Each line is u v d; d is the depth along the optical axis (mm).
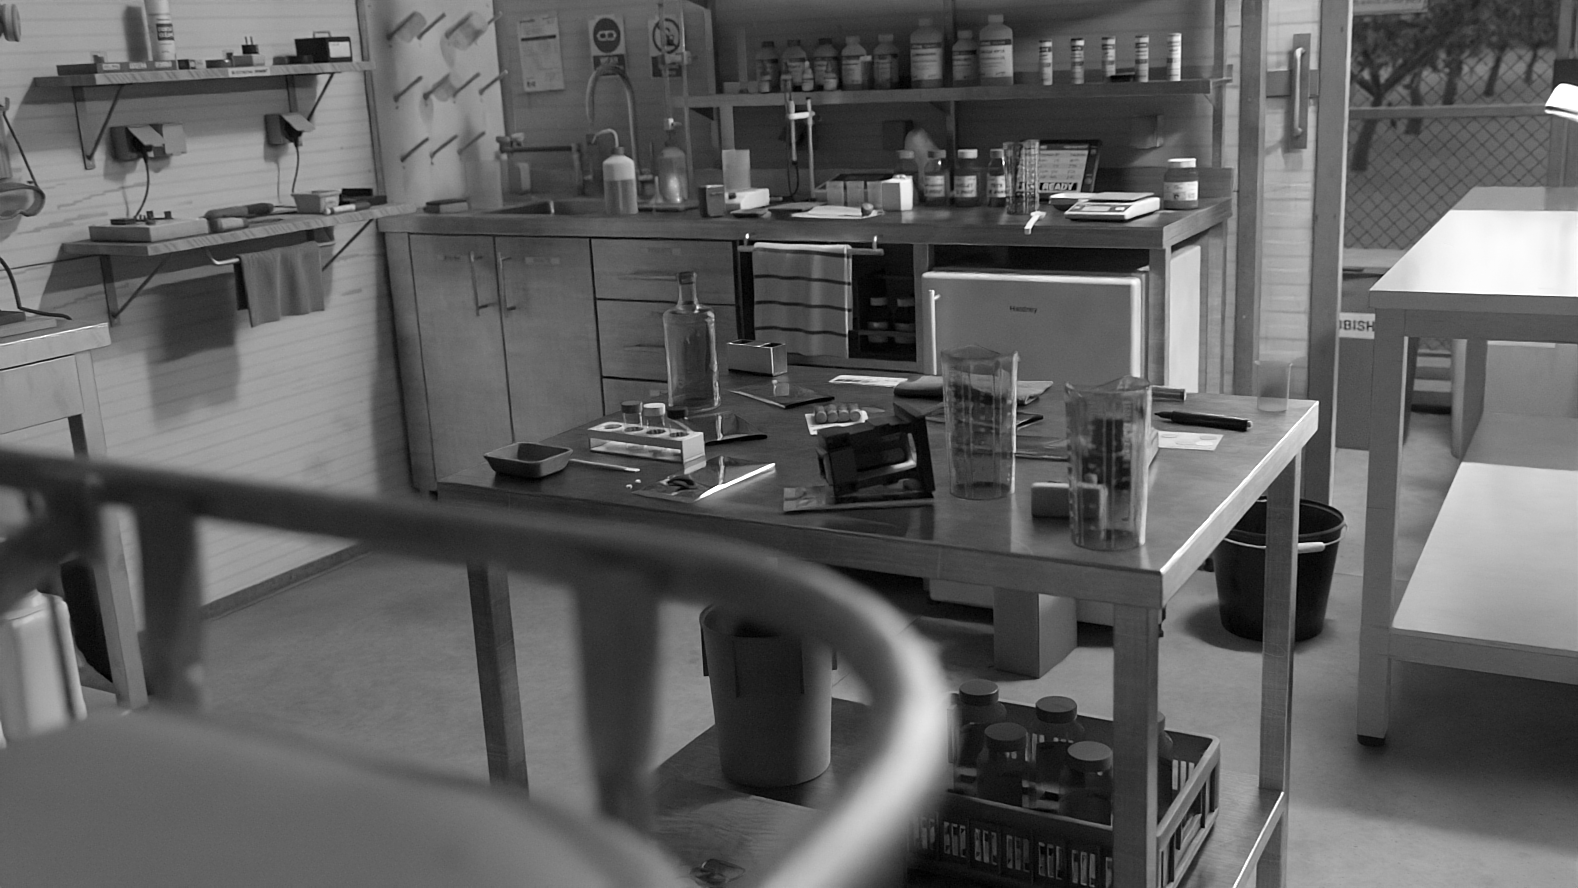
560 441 2022
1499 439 3893
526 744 2983
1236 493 1673
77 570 3310
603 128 4375
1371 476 2686
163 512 577
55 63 3279
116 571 2760
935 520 1615
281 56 3806
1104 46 3466
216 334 3703
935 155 3611
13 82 3200
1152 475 1739
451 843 396
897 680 365
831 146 4036
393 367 4231
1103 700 3052
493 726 1943
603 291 3822
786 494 1721
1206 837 2032
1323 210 3567
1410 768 2717
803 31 3995
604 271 3806
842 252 3404
